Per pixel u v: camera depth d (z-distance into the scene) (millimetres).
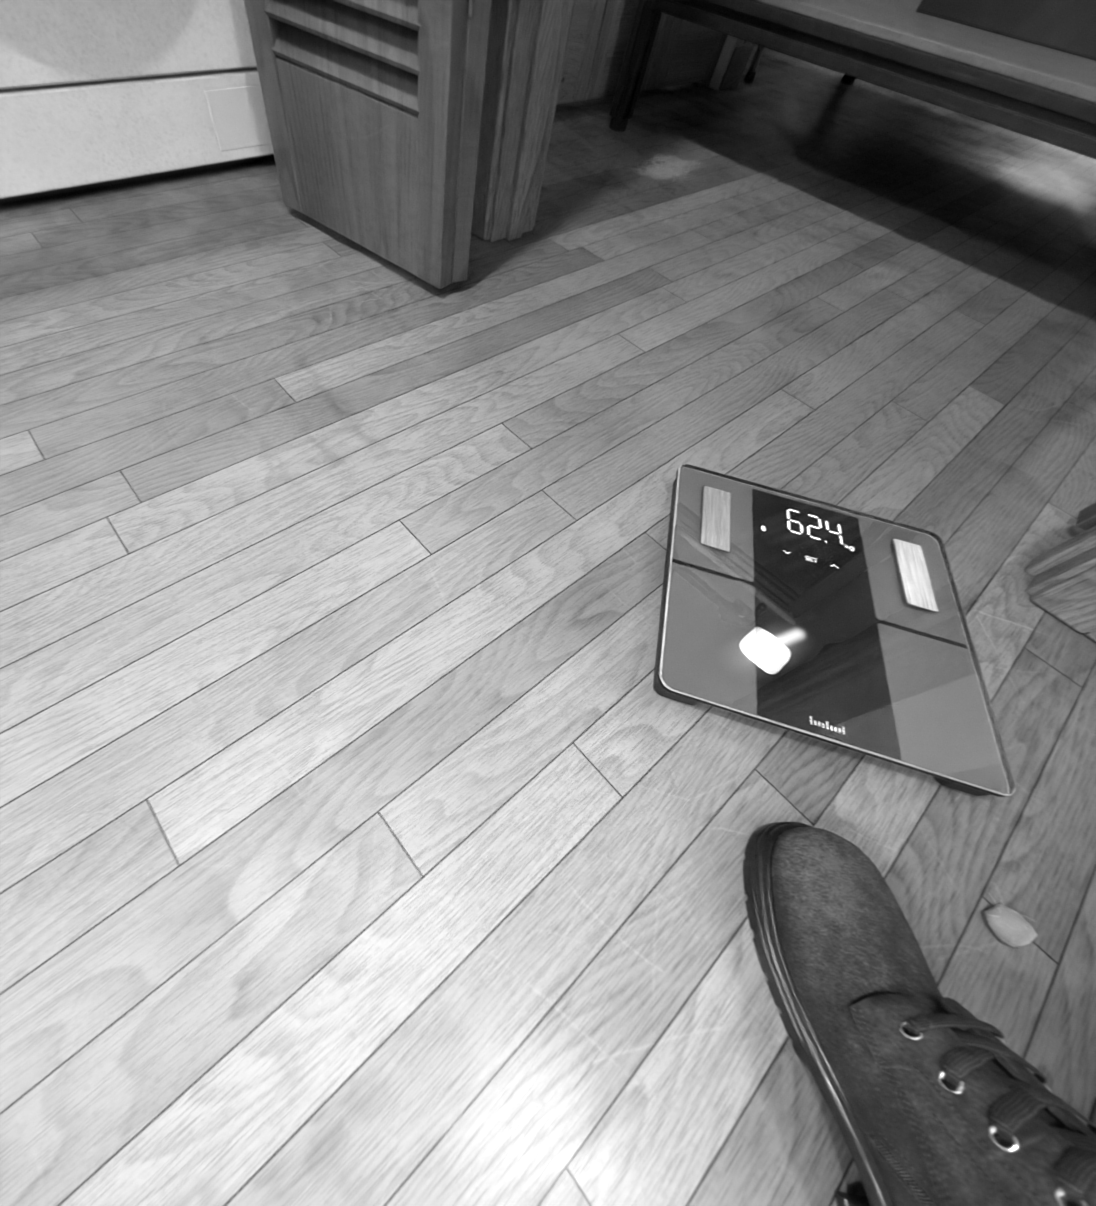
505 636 412
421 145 550
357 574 431
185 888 301
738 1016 293
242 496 465
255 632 394
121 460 475
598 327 677
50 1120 246
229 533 442
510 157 695
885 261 877
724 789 362
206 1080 258
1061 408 675
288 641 392
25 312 581
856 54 793
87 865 303
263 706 364
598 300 715
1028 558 517
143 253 672
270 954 288
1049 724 415
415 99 528
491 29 596
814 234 911
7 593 392
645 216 885
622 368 631
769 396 628
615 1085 272
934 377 687
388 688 379
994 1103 201
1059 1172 177
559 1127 261
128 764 335
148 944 285
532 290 713
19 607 387
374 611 414
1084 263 955
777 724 369
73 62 636
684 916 317
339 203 682
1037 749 402
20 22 590
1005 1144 193
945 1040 224
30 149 666
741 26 871
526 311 682
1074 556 471
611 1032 283
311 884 308
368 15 519
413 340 622
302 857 315
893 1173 227
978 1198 193
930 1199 210
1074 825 371
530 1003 287
